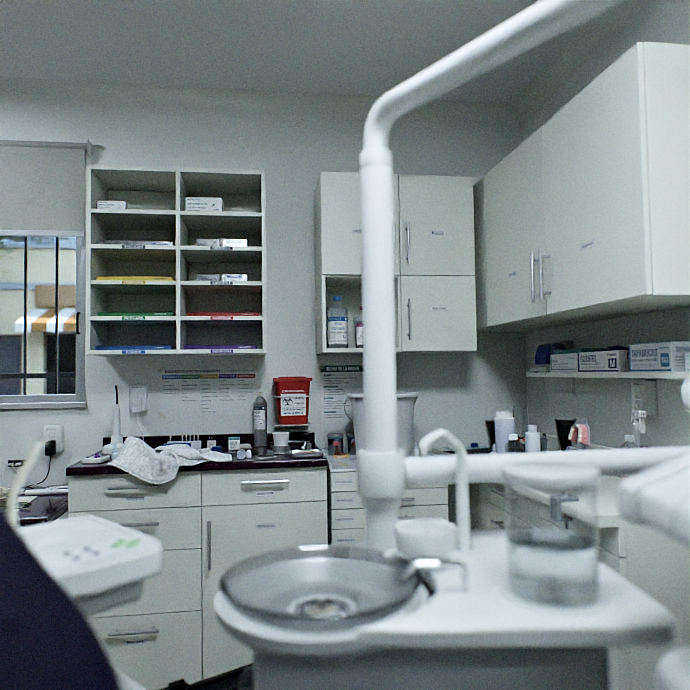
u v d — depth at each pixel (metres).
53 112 2.559
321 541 2.155
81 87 2.545
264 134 2.686
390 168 1.086
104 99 2.586
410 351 2.452
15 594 0.634
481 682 0.871
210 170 2.365
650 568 1.426
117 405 2.409
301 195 2.699
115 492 2.060
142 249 2.325
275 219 2.677
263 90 2.620
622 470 1.138
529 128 2.759
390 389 1.061
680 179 1.482
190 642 2.075
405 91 1.006
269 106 2.687
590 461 1.124
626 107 1.528
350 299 2.703
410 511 2.243
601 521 1.414
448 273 2.470
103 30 2.147
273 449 2.298
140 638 2.052
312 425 2.662
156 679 2.054
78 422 2.520
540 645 0.726
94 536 0.944
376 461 1.037
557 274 1.887
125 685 0.958
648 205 1.468
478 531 1.163
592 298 1.691
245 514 2.120
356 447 2.397
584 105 1.724
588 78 2.266
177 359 2.590
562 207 1.853
